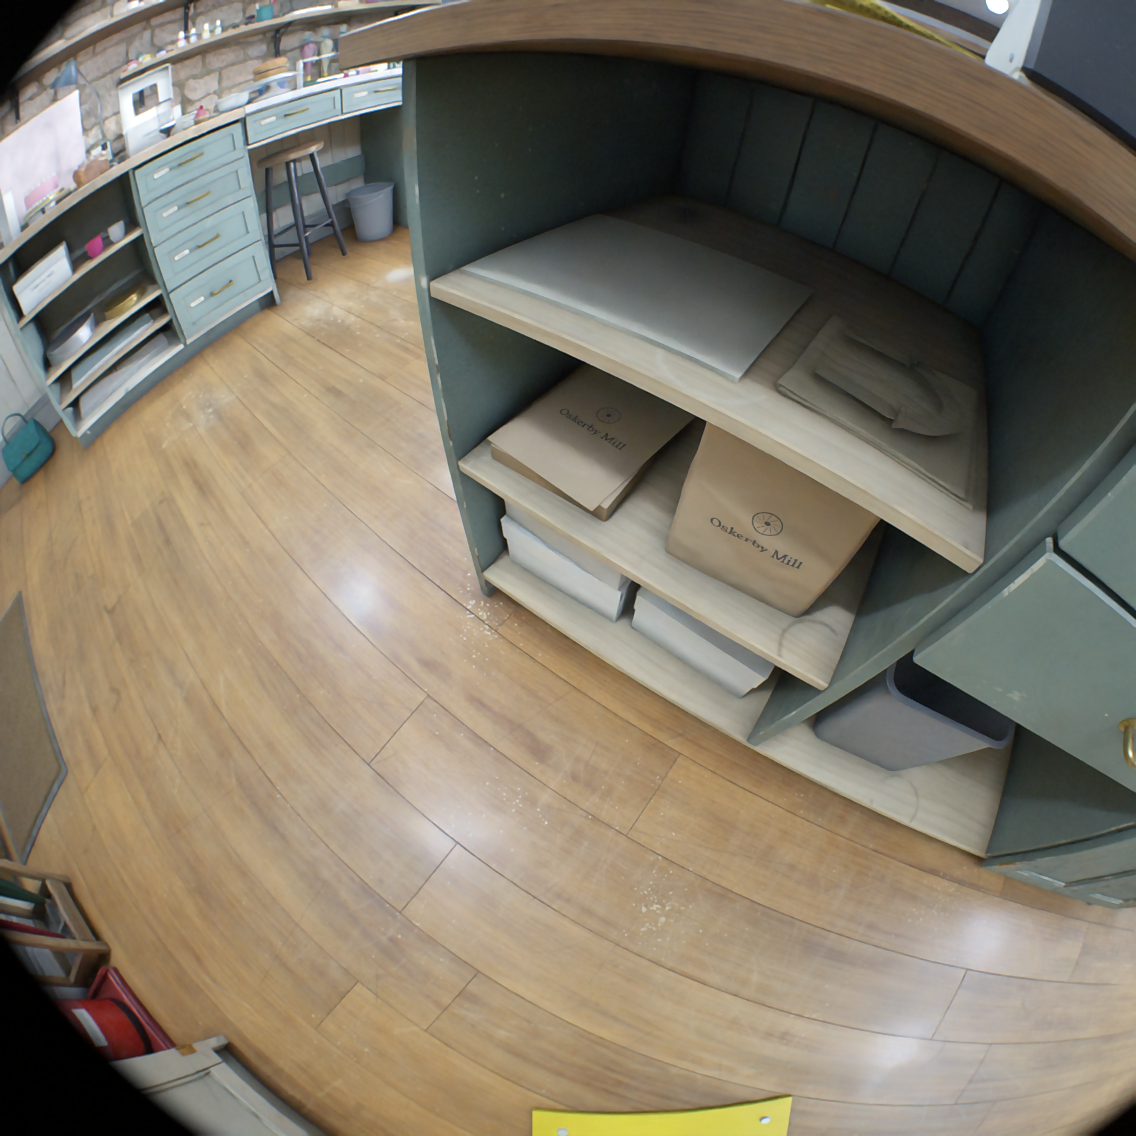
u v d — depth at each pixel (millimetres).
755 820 728
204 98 856
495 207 423
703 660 753
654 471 656
